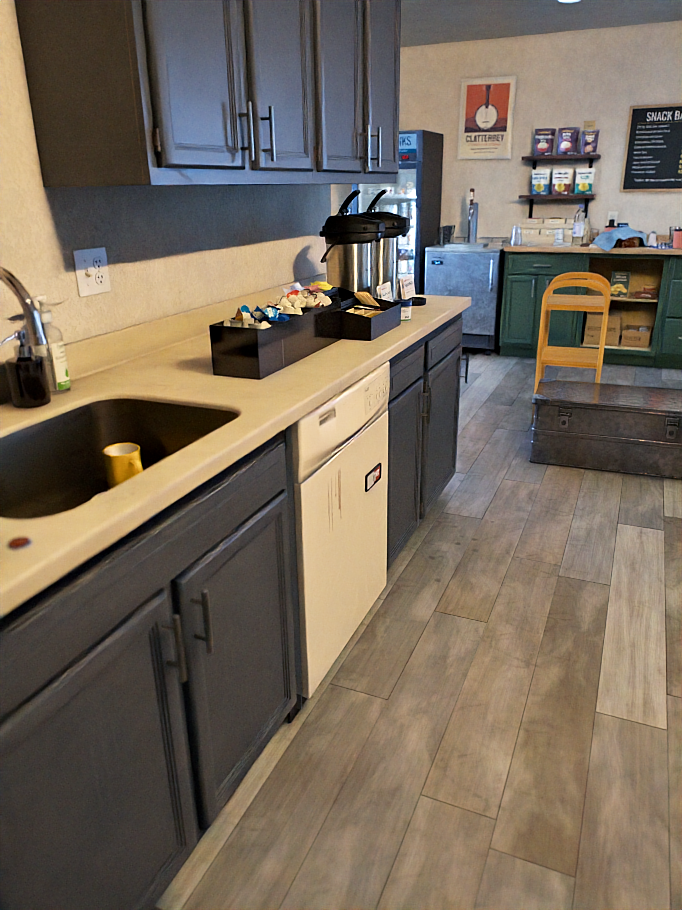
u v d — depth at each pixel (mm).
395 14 2578
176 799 1287
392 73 2633
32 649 902
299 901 1402
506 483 3343
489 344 5737
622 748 1768
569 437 3465
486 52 5547
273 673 1624
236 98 1690
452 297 2899
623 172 5428
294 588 1688
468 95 5687
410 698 1952
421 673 2051
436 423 2729
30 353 1492
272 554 1537
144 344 1968
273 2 1805
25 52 1490
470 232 5739
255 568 1470
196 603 1229
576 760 1733
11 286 1232
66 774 1007
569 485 3308
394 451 2269
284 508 1541
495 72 5570
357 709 1914
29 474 1446
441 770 1710
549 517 2995
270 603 1560
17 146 1514
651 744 1779
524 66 5474
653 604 2367
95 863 1097
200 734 1329
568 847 1506
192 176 1604
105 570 1018
